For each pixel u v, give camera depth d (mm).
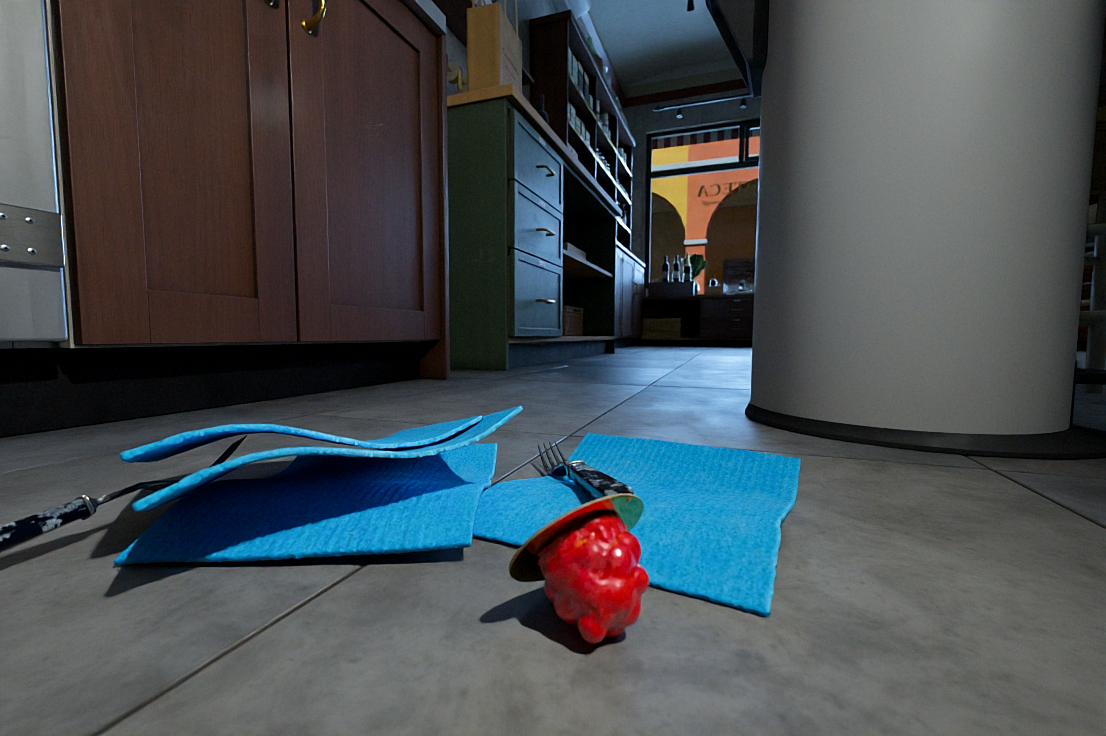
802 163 572
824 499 348
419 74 1129
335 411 730
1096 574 239
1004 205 469
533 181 1698
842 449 500
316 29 847
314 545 247
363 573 238
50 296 526
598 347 2830
